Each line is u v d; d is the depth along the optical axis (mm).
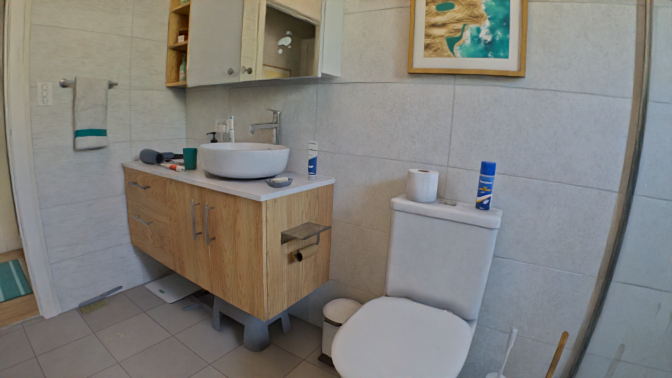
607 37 789
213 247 1269
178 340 1408
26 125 1207
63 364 1099
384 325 934
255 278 1154
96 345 1263
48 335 1247
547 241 994
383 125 1272
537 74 934
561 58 882
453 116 1116
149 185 1508
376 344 843
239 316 1428
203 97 1859
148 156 1547
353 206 1404
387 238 1338
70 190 1436
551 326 1012
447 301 1048
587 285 930
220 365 1283
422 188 1073
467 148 1107
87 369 1108
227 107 1750
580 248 933
